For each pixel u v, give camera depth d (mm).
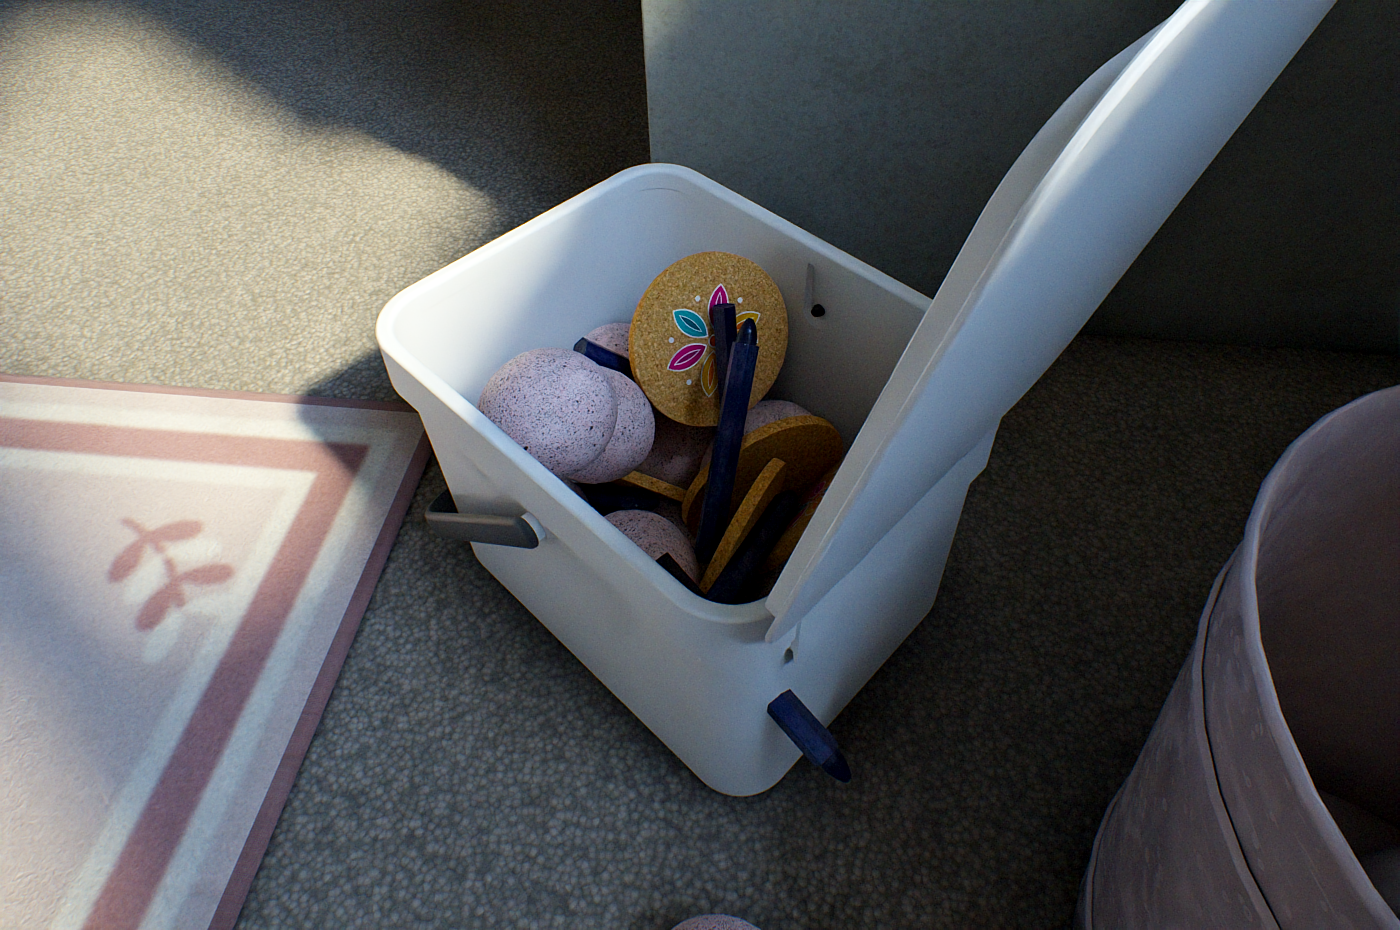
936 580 515
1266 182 620
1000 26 567
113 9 1124
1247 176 618
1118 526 596
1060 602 558
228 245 799
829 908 442
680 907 442
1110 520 600
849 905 443
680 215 564
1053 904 444
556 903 444
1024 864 456
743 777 451
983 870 454
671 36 592
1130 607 556
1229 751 259
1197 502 610
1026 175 162
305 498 604
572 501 377
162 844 457
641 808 474
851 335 511
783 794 479
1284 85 575
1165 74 157
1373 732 438
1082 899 421
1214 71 195
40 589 557
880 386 514
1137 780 358
